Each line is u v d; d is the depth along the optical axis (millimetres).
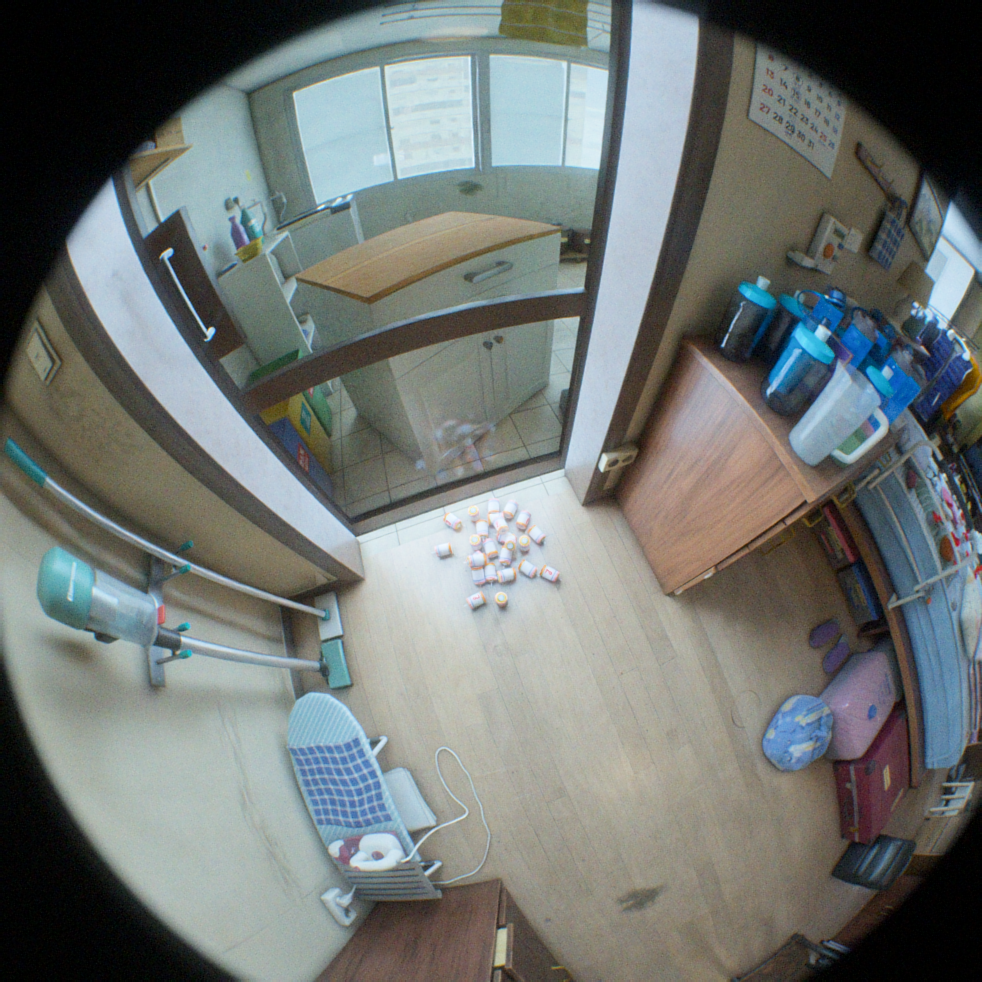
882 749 521
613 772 834
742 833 660
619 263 504
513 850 709
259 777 501
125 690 234
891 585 796
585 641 1028
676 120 172
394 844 528
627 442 963
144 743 218
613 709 929
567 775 835
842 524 1056
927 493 693
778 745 745
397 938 320
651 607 1075
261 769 527
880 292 497
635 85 149
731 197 294
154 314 211
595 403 852
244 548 679
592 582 1115
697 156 222
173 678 392
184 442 354
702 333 619
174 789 225
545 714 926
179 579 524
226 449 461
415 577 1116
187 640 388
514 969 224
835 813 581
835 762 708
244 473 517
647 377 704
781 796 705
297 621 1026
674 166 250
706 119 150
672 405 743
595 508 1240
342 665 936
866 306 577
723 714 895
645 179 313
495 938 345
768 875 513
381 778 659
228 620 681
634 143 268
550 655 1009
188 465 392
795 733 711
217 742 433
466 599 1054
